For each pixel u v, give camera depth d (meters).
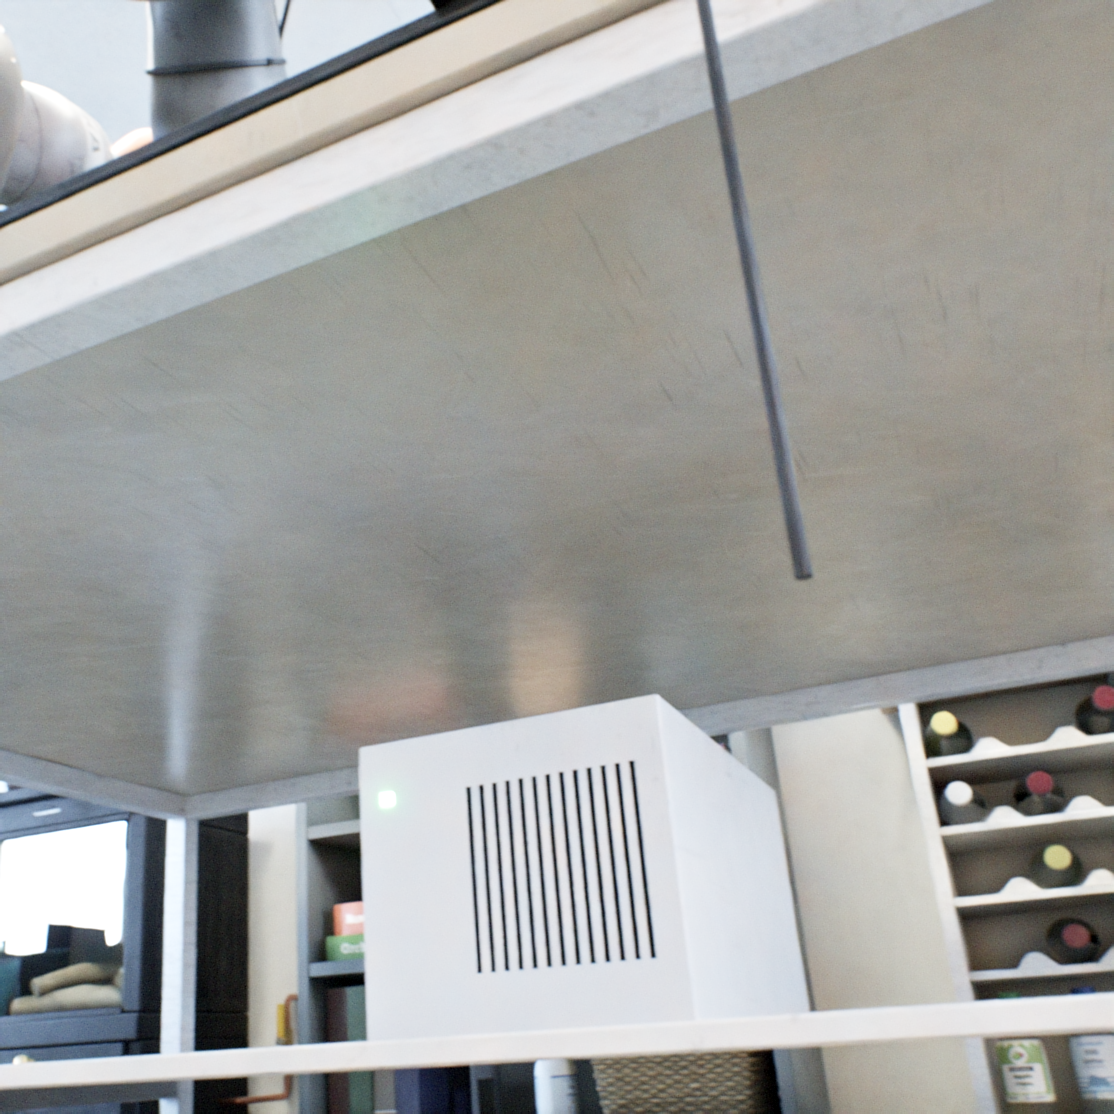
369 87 0.616
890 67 0.603
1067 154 0.670
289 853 2.639
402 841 0.831
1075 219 0.725
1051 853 1.686
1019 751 1.825
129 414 0.881
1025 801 1.822
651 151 0.650
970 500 1.105
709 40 0.440
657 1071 1.880
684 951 0.721
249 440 0.927
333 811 2.366
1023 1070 1.748
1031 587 1.336
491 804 0.808
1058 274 0.778
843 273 0.764
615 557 1.189
